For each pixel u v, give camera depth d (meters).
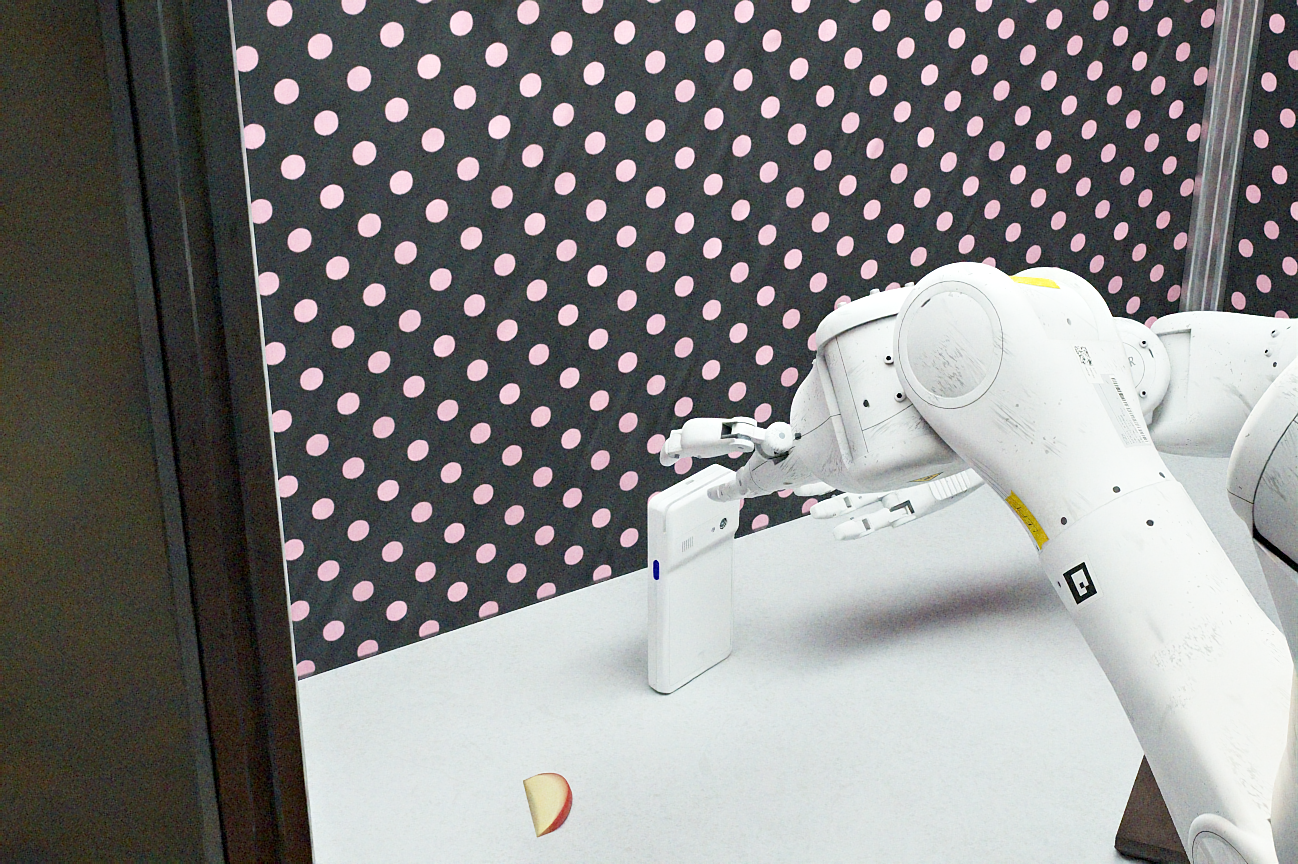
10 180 0.623
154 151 0.526
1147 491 0.978
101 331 0.575
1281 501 0.734
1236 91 1.821
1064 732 1.481
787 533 1.746
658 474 1.663
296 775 0.630
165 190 0.532
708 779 1.431
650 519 1.462
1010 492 1.010
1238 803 0.904
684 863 1.348
